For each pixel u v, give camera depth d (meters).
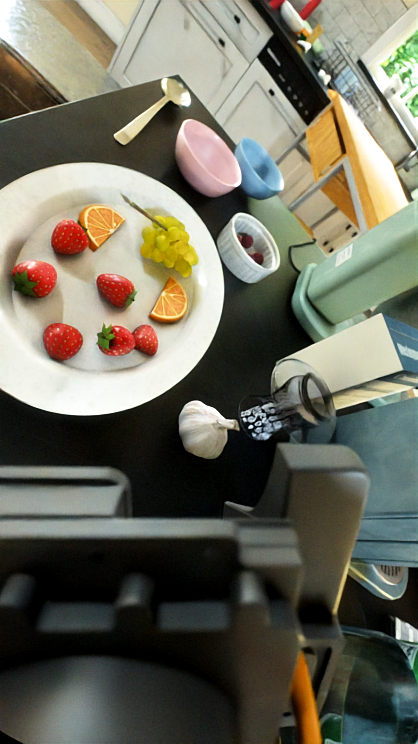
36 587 0.056
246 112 1.836
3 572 0.056
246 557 0.060
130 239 0.397
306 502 0.078
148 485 0.303
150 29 1.715
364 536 0.339
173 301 0.393
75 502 0.062
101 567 0.057
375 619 0.435
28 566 0.056
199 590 0.060
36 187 0.319
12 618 0.053
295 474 0.074
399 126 2.105
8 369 0.244
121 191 0.401
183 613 0.058
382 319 0.391
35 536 0.054
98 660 0.056
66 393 0.264
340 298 0.559
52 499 0.063
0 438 0.244
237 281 0.525
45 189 0.326
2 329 0.253
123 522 0.057
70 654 0.057
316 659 0.090
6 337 0.253
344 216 2.040
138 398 0.303
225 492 0.356
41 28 1.312
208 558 0.057
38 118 0.383
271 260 0.563
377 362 0.389
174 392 0.362
